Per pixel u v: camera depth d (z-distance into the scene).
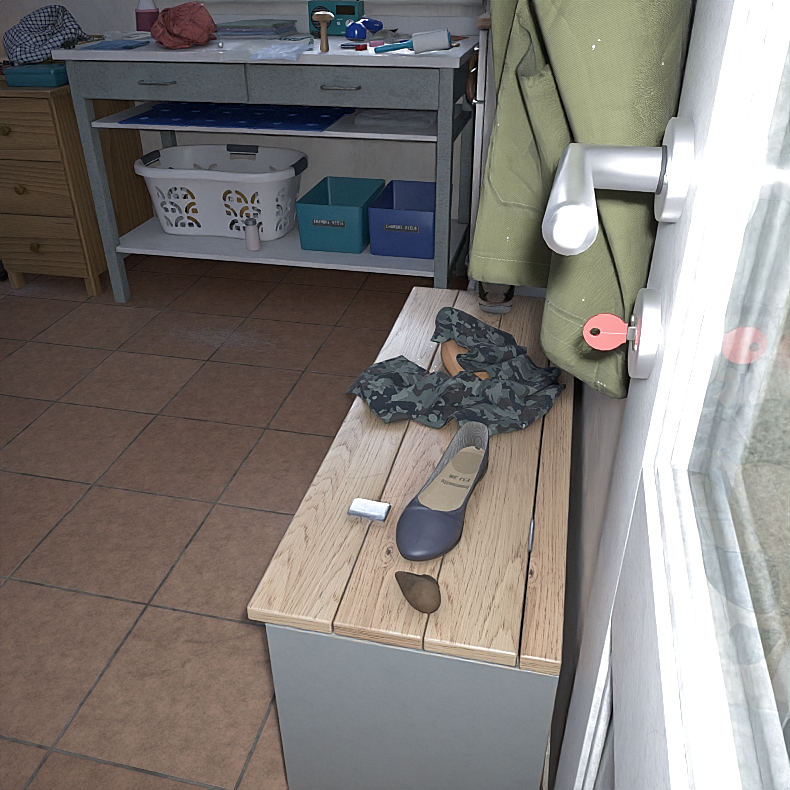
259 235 2.698
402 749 0.963
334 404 2.167
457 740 0.928
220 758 1.221
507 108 0.616
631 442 0.470
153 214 3.181
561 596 0.900
